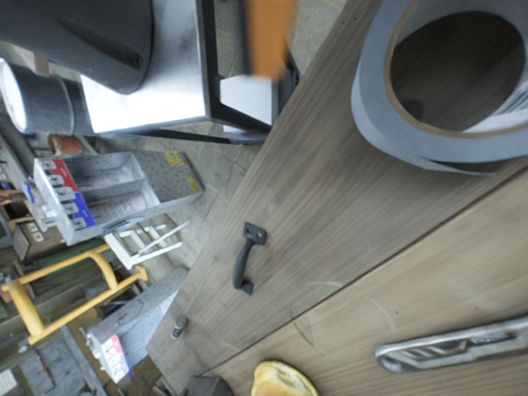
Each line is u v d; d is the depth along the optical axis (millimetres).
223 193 1363
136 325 1457
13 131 1333
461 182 111
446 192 115
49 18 202
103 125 414
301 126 149
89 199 958
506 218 105
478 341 119
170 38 258
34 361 1852
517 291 110
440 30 99
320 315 188
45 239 2405
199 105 263
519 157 96
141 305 1430
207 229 1561
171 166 1288
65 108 1143
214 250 245
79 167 971
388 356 153
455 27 96
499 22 88
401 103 115
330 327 185
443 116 107
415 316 143
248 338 259
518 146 69
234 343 280
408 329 148
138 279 2611
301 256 181
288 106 150
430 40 102
